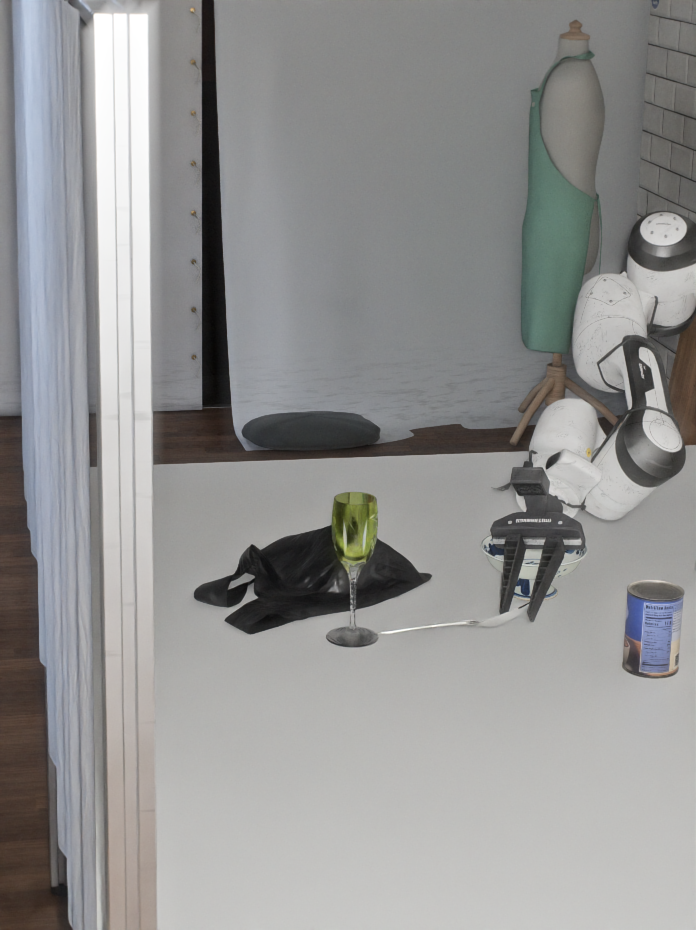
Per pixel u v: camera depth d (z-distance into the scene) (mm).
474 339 6904
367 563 2866
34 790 4015
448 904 2000
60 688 2033
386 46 6602
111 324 1424
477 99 6735
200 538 3073
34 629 4859
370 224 6699
